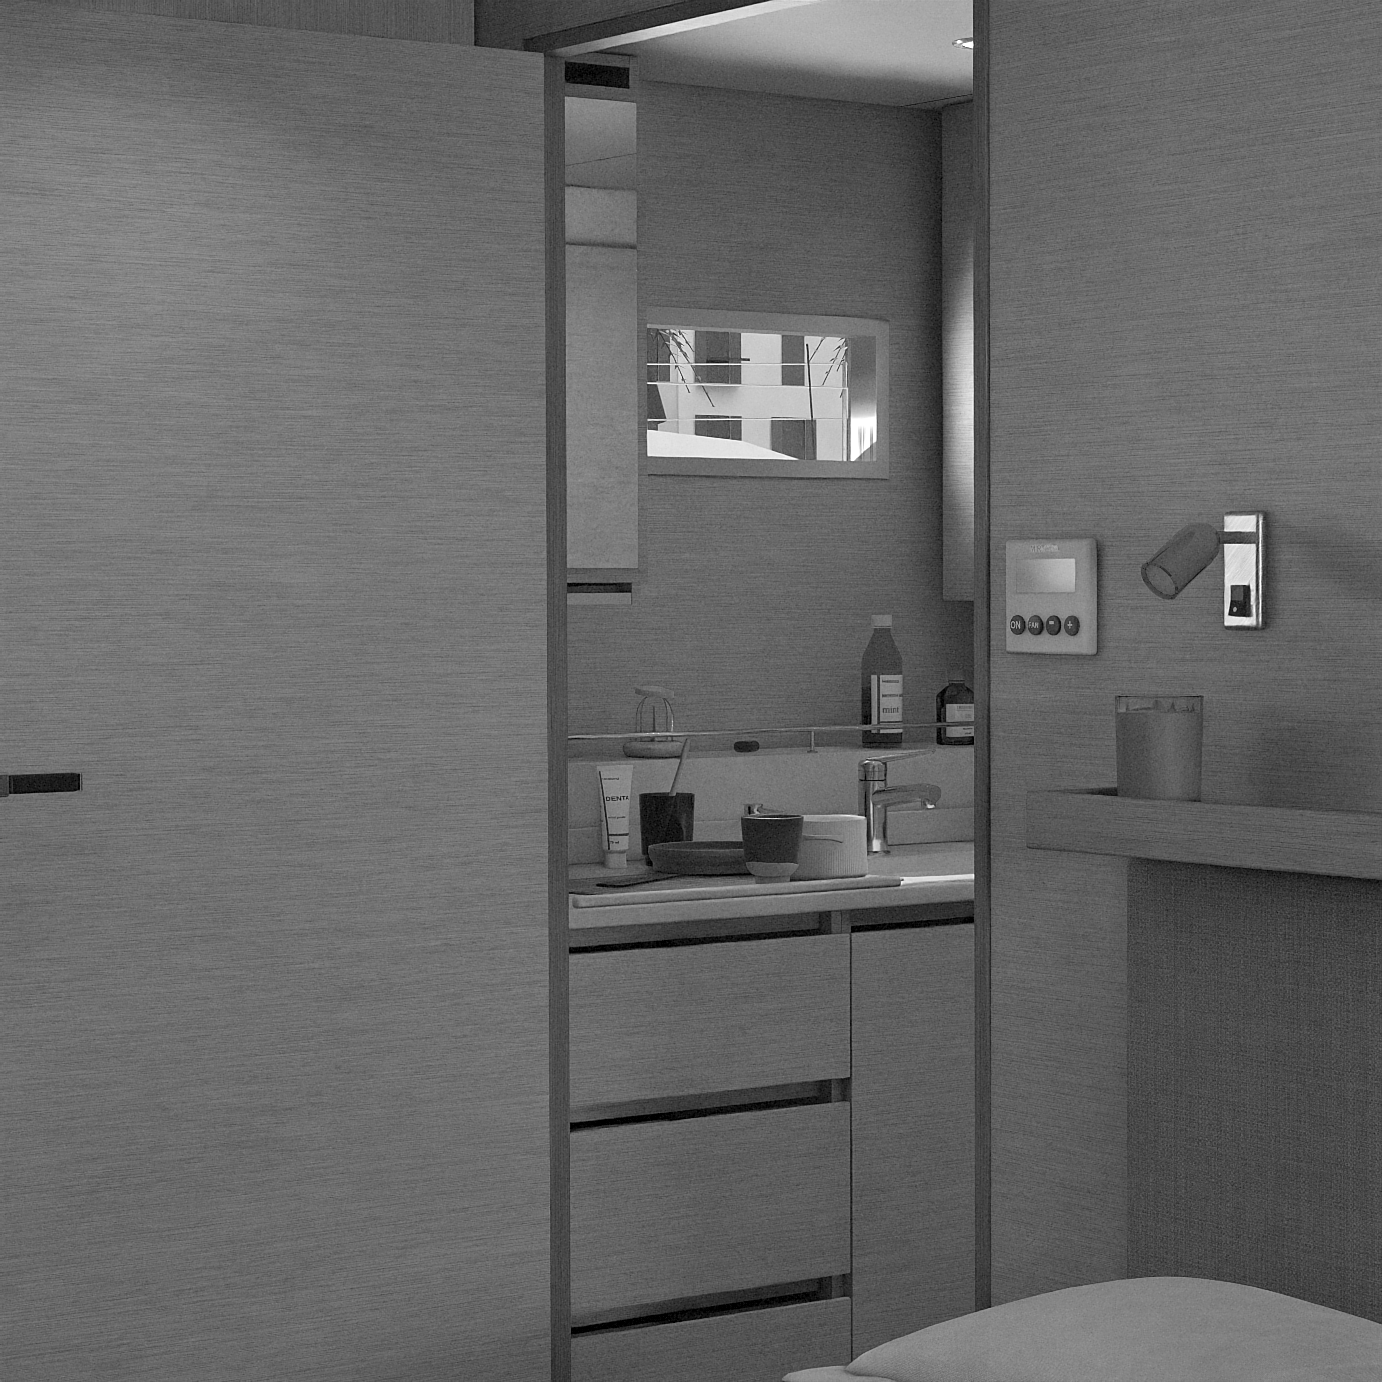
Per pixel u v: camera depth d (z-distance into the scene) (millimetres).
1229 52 3183
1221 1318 2764
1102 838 3102
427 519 3994
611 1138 4293
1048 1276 3418
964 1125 4616
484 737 4044
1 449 3692
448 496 4009
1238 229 3178
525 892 4081
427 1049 4009
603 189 4854
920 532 5503
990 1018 3481
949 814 5302
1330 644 3097
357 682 3946
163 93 3791
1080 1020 3373
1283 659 3144
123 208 3767
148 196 3783
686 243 5211
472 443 4026
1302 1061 3085
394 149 3958
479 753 4041
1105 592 3332
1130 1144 3266
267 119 3865
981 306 3462
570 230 4824
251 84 3852
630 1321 4848
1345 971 3041
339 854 3937
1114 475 3318
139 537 3786
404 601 3979
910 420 5485
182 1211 3834
